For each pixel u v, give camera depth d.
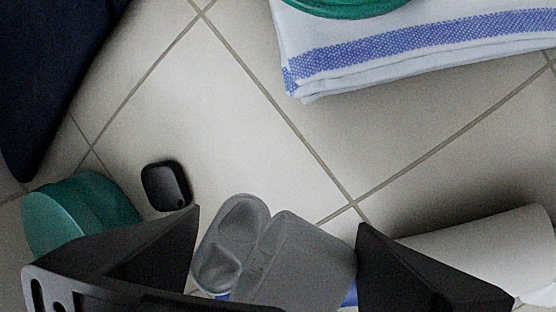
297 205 0.219
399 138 0.188
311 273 0.118
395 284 0.095
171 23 0.206
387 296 0.099
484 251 0.149
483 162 0.176
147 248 0.084
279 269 0.113
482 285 0.075
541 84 0.152
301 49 0.167
